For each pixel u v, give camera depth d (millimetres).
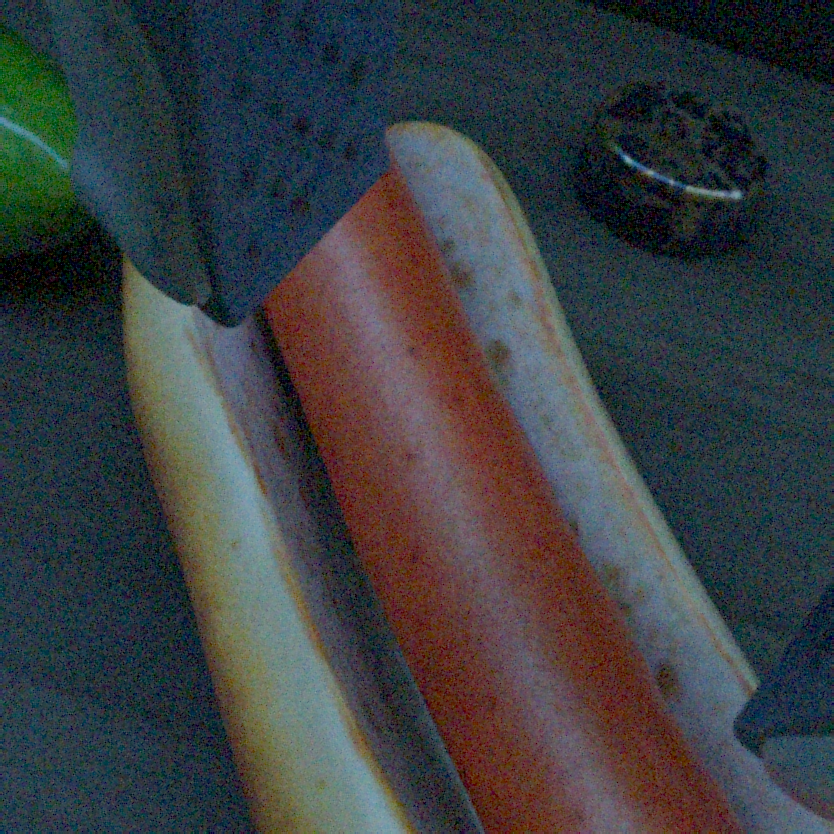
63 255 179
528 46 234
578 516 137
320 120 70
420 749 134
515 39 234
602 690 112
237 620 119
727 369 192
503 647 115
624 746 108
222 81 59
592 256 201
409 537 123
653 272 202
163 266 75
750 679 122
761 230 215
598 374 186
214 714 142
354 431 129
